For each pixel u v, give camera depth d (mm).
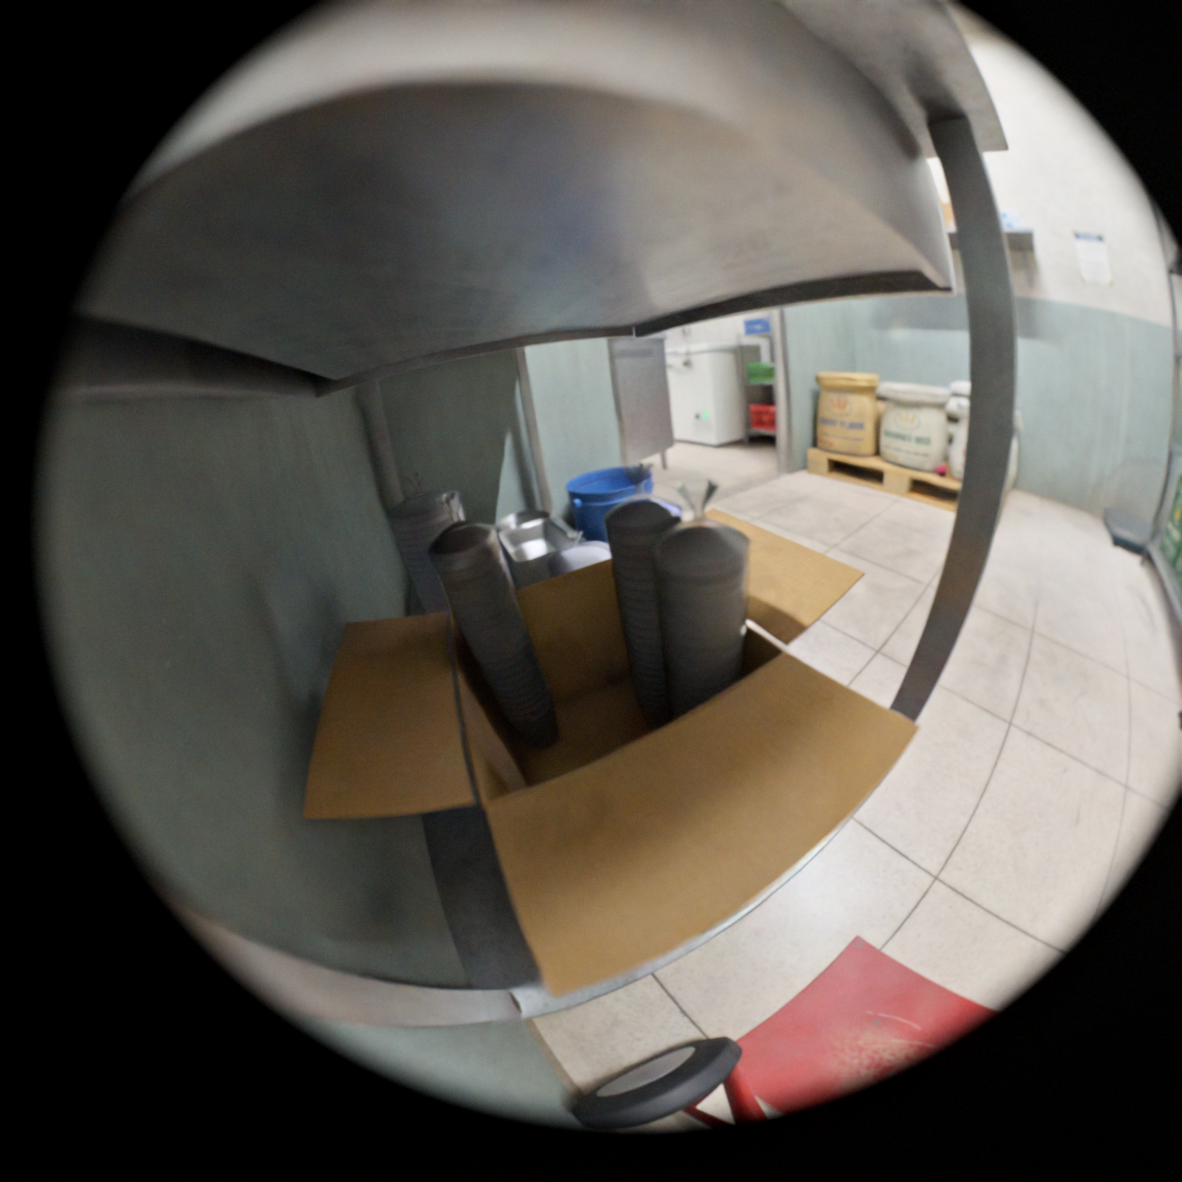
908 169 101
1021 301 1009
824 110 63
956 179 96
